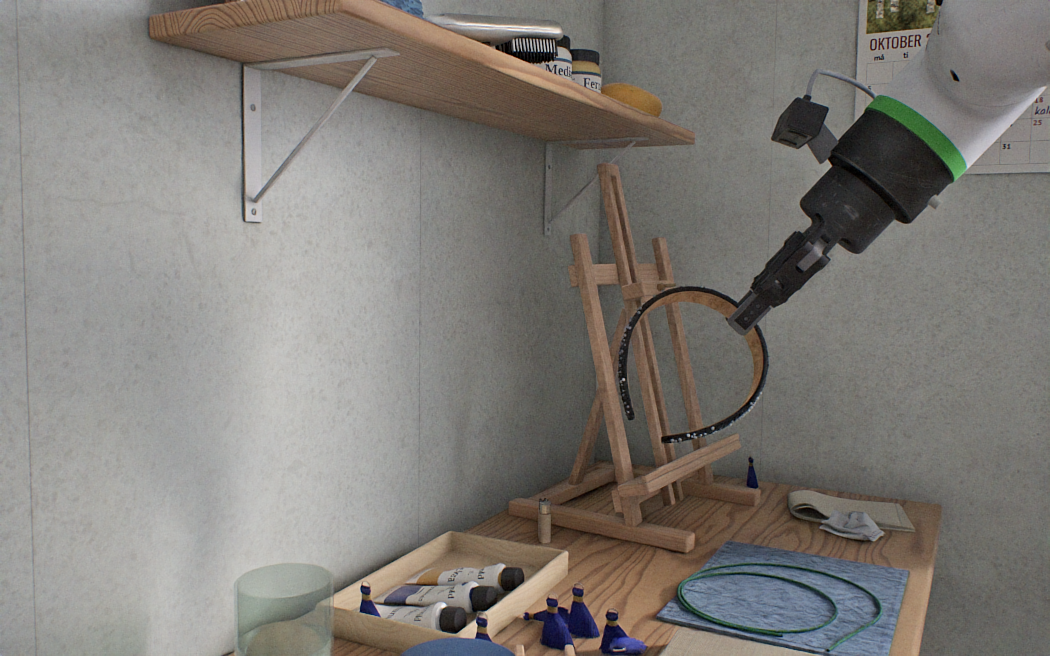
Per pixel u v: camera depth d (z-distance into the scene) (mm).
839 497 1421
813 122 771
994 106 733
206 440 836
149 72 760
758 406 1531
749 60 1502
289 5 680
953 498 1396
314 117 947
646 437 1632
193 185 808
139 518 773
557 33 959
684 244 1575
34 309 679
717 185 1541
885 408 1435
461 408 1244
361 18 680
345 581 1032
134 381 762
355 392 1032
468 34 850
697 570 1087
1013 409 1350
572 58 1240
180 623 819
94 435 730
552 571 1021
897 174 774
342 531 1023
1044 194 1313
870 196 791
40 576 694
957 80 707
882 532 1221
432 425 1180
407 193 1104
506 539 1194
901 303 1414
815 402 1486
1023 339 1338
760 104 1498
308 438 963
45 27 676
